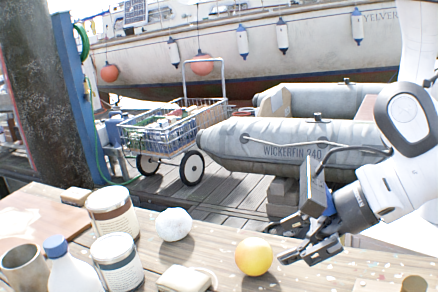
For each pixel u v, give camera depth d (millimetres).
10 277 600
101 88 7206
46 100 2290
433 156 425
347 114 2618
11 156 4393
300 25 4479
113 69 5959
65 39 2607
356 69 4872
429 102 432
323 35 4507
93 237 863
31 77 2195
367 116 2043
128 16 5401
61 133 2412
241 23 4678
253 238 656
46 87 2270
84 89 2835
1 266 604
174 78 5725
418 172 436
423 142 425
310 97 2744
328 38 4524
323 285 607
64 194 1055
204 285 634
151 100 6973
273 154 1978
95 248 651
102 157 3070
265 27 4606
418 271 584
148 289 662
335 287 596
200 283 633
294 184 2235
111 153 3033
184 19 5514
